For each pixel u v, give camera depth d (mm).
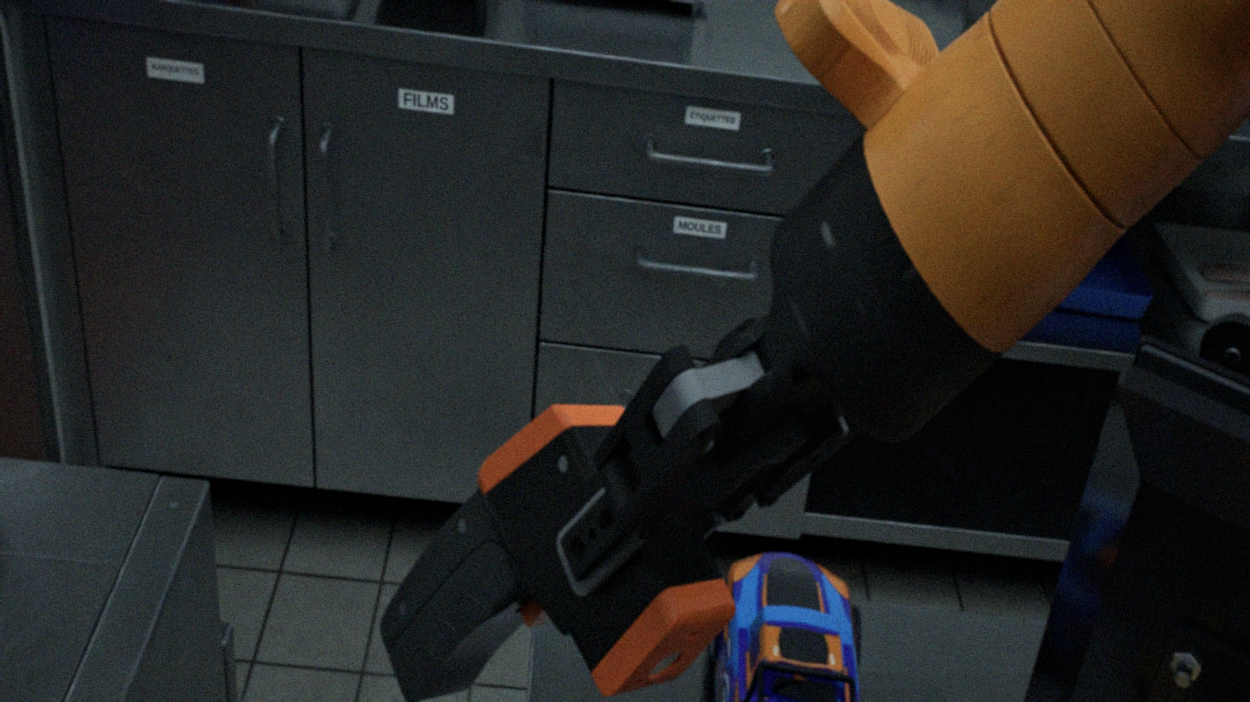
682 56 1986
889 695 1039
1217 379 808
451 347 2205
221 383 2238
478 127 2025
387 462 2311
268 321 2183
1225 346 857
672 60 1970
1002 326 384
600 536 453
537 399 2251
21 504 933
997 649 1093
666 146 2039
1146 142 350
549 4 2084
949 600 2558
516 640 2341
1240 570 754
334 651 2270
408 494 2343
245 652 2245
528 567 496
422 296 2160
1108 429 787
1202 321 2365
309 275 2371
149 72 1986
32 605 863
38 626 850
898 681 1051
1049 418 2718
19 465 964
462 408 2260
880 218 383
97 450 2306
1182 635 789
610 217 2094
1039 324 2287
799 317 400
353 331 2191
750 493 479
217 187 2072
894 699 1036
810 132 2028
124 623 861
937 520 2418
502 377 2231
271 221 2050
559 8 2076
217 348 2206
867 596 2538
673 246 2118
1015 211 363
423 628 543
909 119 383
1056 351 2243
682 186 2070
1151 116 346
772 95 1981
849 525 2400
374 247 2120
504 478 506
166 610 888
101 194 2078
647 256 2126
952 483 2509
